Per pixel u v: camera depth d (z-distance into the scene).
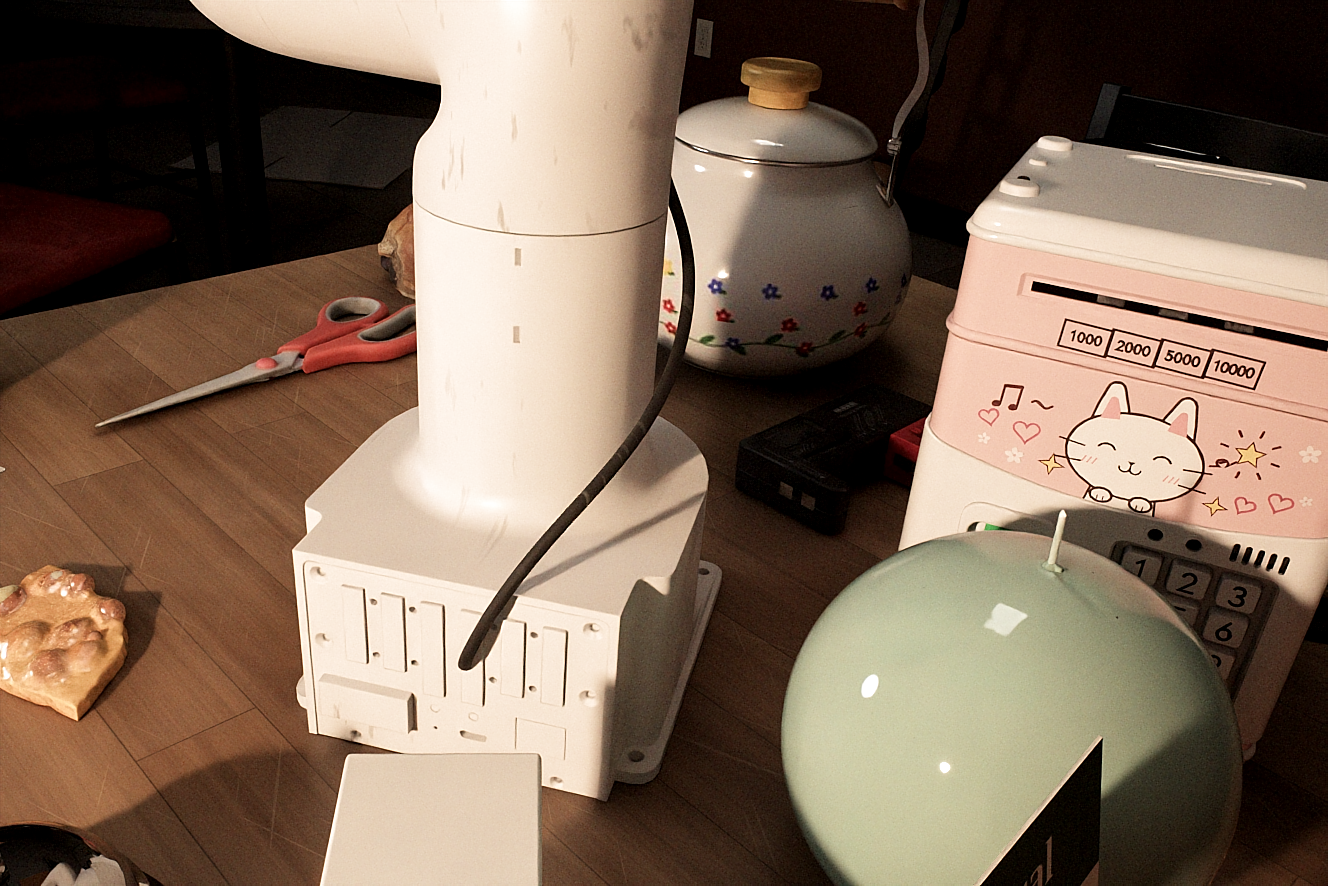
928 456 0.396
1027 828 0.195
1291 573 0.356
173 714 0.400
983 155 3.184
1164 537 0.368
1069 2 2.893
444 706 0.375
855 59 3.391
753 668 0.441
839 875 0.304
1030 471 0.381
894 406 0.592
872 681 0.290
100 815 0.359
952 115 3.217
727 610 0.472
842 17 3.381
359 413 0.602
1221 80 2.692
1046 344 0.362
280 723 0.399
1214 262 0.331
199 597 0.458
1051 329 0.360
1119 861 0.267
